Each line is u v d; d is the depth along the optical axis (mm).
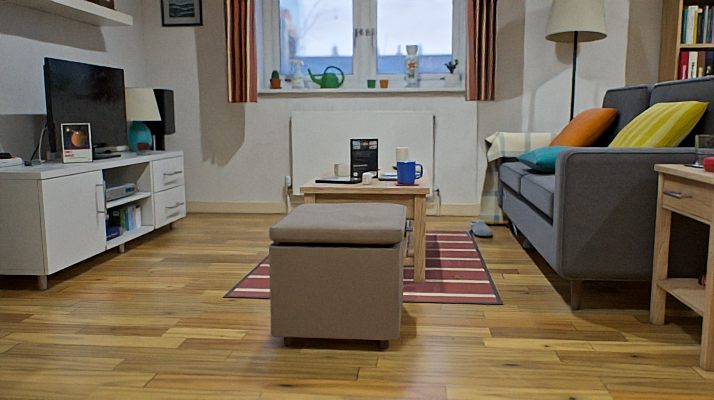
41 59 3265
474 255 3145
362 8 4434
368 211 2078
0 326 2126
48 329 2093
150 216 3504
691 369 1741
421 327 2096
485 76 4064
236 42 4092
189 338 2002
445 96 4303
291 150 4468
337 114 4323
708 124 2289
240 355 1858
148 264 3006
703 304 1815
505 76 4243
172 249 3342
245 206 4546
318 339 1988
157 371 1744
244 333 2046
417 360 1814
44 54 3291
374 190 2579
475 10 3930
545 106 4244
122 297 2460
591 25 3798
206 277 2759
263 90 4388
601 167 2136
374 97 4355
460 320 2165
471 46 3944
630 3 4096
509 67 4232
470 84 3993
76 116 3052
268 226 4024
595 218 2161
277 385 1650
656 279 2090
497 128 4297
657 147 2196
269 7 4501
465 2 3999
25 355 1866
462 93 4289
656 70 4138
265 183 4522
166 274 2814
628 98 3136
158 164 3561
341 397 1578
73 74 3022
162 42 4456
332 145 4357
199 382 1671
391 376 1704
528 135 3748
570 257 2191
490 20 3944
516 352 1871
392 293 1839
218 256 3170
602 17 3844
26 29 3139
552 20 3931
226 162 4530
